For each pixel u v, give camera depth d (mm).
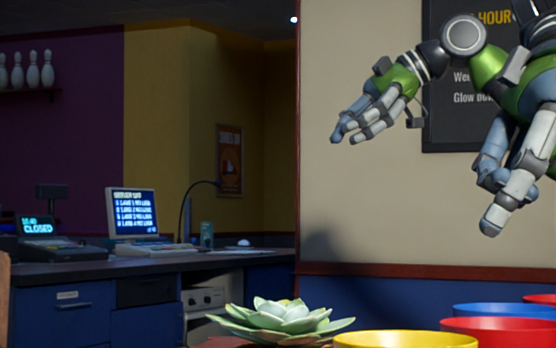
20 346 3372
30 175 9825
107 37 9466
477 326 798
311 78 2910
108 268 3763
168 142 9134
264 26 9498
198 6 8595
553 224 2594
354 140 1488
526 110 804
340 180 2860
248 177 9990
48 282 3466
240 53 9876
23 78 9807
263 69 10293
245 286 4755
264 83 10308
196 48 9162
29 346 3411
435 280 2722
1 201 9975
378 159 2811
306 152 2910
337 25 2878
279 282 5028
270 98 10272
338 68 2873
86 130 9544
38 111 9803
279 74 10235
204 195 9254
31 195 9812
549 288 2588
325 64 2891
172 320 4176
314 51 2908
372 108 1478
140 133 9272
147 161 9229
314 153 2898
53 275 3489
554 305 943
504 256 2647
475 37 1523
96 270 3699
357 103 1543
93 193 9487
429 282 2729
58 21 9305
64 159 9648
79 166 9568
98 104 9490
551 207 2597
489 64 1516
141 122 9270
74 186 9587
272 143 10248
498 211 762
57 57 9719
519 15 896
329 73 2885
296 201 2911
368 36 2835
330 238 2869
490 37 2674
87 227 9506
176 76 9116
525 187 760
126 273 3862
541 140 763
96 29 9524
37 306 3447
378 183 2809
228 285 4782
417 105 2765
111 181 9400
